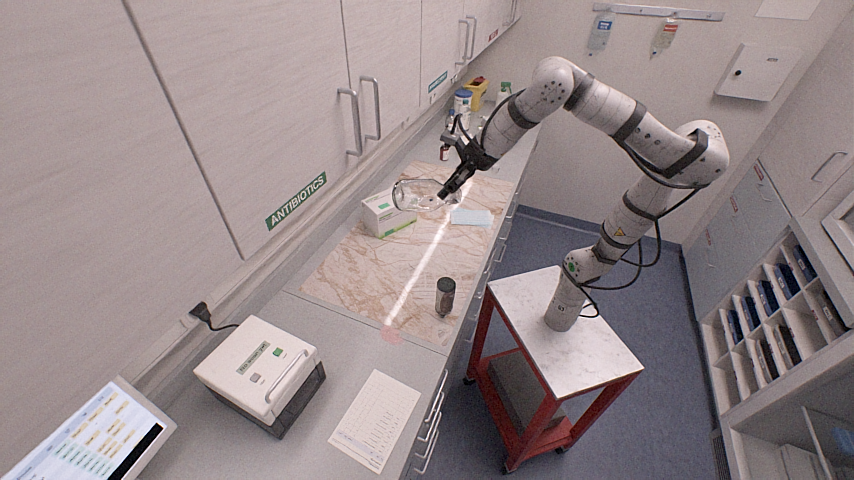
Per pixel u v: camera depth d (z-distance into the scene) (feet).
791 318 4.754
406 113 3.165
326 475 2.586
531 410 4.793
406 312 3.673
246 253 1.818
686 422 5.703
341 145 2.346
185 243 1.475
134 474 2.250
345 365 3.229
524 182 9.096
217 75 1.396
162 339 2.579
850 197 4.479
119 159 1.162
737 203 6.583
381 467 2.619
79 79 1.011
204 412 2.906
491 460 5.263
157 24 1.153
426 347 3.377
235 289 3.355
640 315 7.264
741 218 6.311
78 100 1.022
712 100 6.501
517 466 4.860
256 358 2.704
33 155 0.966
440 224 4.756
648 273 8.149
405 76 2.937
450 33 3.611
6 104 0.893
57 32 0.942
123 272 1.276
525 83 7.620
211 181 1.507
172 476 2.569
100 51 1.037
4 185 0.931
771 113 6.276
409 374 3.173
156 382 2.834
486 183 5.524
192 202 1.452
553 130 7.992
